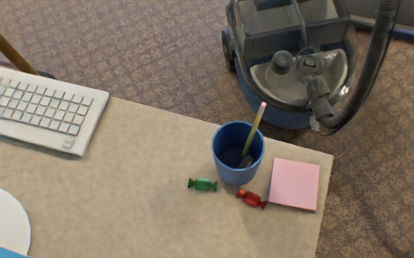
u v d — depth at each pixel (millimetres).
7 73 708
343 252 1251
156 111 675
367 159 1379
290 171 607
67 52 1646
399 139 1405
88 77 1587
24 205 615
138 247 579
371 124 1436
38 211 610
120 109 680
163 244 579
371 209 1304
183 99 1521
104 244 583
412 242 1253
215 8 1708
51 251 583
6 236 582
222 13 1694
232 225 586
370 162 1374
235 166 622
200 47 1623
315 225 579
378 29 769
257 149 583
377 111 1457
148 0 1747
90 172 633
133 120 670
